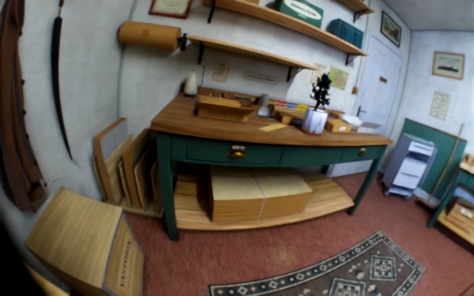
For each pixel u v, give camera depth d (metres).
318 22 1.268
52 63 0.260
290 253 0.872
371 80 1.949
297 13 1.183
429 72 1.839
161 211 0.895
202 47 1.208
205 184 1.253
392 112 2.316
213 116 0.797
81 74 0.527
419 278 0.412
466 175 0.786
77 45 0.439
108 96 0.877
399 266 0.613
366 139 1.049
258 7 1.061
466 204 0.783
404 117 2.229
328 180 1.741
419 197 1.449
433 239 0.768
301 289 0.568
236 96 1.255
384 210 1.403
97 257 0.172
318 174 1.851
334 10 1.528
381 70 1.991
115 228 0.333
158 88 1.160
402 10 1.733
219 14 1.193
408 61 2.227
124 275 0.235
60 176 0.319
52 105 0.312
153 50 1.077
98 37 0.612
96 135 0.663
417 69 2.056
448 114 1.485
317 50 1.565
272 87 1.495
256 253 0.835
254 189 1.039
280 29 1.393
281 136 0.777
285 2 1.127
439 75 1.656
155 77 1.132
